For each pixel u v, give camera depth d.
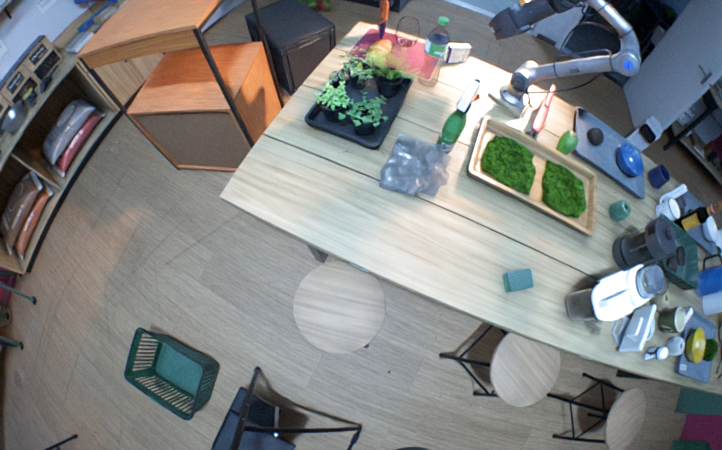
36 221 1.280
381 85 0.789
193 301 1.297
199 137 1.268
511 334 0.854
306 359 1.220
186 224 1.459
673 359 0.505
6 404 0.715
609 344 0.556
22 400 0.807
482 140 0.781
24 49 0.888
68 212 1.456
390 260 0.651
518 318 0.598
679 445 0.733
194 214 1.484
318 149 0.763
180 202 1.511
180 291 1.313
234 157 1.435
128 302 1.262
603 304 0.467
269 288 1.345
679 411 0.861
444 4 2.430
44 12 0.891
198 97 1.068
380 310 0.888
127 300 1.266
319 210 0.695
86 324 1.175
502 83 0.884
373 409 1.133
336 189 0.718
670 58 1.332
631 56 0.429
